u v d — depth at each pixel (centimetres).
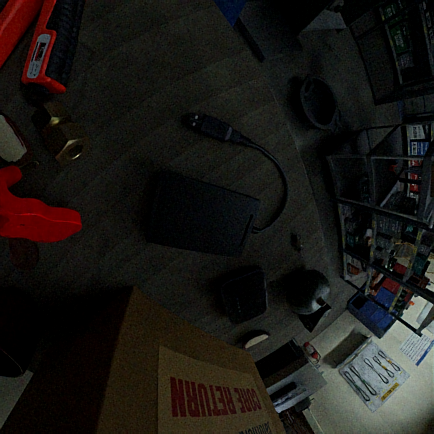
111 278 14.0
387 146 78.2
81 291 13.4
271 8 63.6
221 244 14.7
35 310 11.4
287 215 17.5
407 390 91.5
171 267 15.5
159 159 12.3
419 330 76.4
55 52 5.2
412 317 159.5
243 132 13.4
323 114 106.7
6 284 9.9
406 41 77.9
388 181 89.4
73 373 7.0
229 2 38.7
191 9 8.1
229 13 46.1
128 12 6.9
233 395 12.6
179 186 12.1
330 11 67.3
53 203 10.3
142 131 11.1
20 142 7.1
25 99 6.7
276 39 73.8
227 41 10.1
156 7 7.3
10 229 5.7
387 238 94.6
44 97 7.3
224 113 12.5
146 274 15.0
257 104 12.9
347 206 124.2
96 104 9.2
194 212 13.1
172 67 10.0
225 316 20.1
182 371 10.9
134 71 9.2
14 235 6.3
